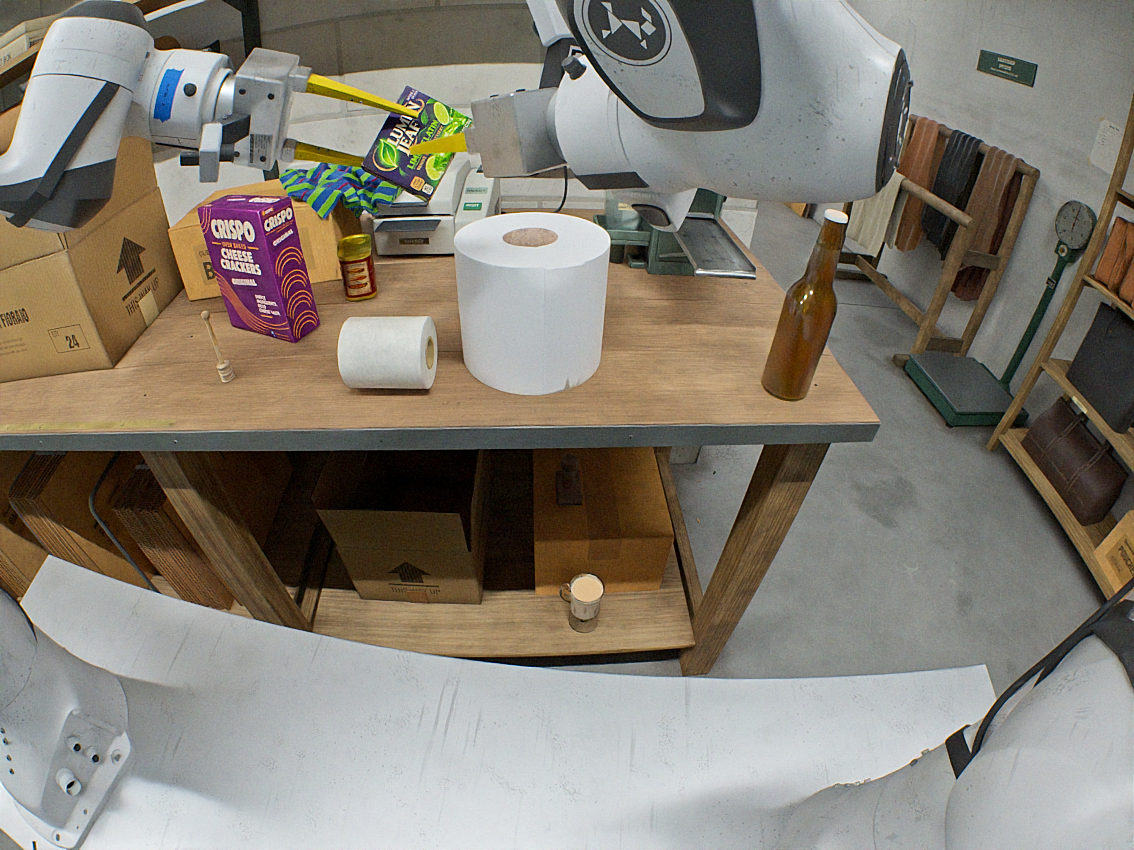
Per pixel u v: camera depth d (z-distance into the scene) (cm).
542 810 39.0
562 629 117.5
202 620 49.0
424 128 42.5
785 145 19.5
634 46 16.9
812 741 43.6
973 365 230.1
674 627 118.8
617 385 68.5
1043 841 8.8
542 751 43.1
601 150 26.1
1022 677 21.3
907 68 16.8
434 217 92.2
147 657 44.3
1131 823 6.7
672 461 183.1
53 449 57.8
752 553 89.8
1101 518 150.3
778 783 40.6
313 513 138.1
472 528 104.5
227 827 33.4
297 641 49.0
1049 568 148.3
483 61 98.0
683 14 14.4
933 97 245.6
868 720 44.7
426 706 45.5
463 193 96.4
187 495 71.1
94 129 23.7
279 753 39.9
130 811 31.4
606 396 66.7
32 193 21.1
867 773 40.5
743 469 183.2
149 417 59.6
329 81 36.7
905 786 25.4
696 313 84.5
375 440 61.5
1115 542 129.2
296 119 100.8
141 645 45.2
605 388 67.9
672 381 69.8
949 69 224.7
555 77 28.7
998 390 214.6
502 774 41.2
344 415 61.7
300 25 86.5
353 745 41.7
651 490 121.7
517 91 28.1
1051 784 9.8
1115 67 114.0
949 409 205.5
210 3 77.5
